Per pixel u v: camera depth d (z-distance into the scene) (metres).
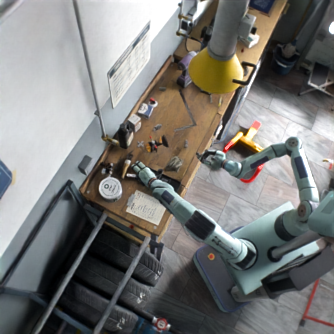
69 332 2.452
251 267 1.714
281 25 3.339
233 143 3.094
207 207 2.919
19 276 1.701
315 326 2.532
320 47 3.259
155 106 2.303
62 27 1.103
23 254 1.576
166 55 2.363
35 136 1.277
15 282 1.683
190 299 2.600
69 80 1.322
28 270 1.784
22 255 1.570
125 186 2.062
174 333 1.421
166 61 2.383
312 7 2.982
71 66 1.284
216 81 1.661
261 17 2.663
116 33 1.499
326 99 3.462
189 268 2.702
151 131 2.223
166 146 2.094
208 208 2.915
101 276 2.003
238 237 1.777
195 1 2.374
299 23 3.160
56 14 1.036
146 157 2.146
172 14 2.062
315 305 2.602
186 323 2.523
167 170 2.110
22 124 1.158
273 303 2.603
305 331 2.515
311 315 2.568
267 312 2.573
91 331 1.773
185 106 2.314
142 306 2.157
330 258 1.420
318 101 3.444
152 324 2.418
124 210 1.998
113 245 2.082
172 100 2.330
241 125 3.269
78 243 2.464
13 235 1.452
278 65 3.436
